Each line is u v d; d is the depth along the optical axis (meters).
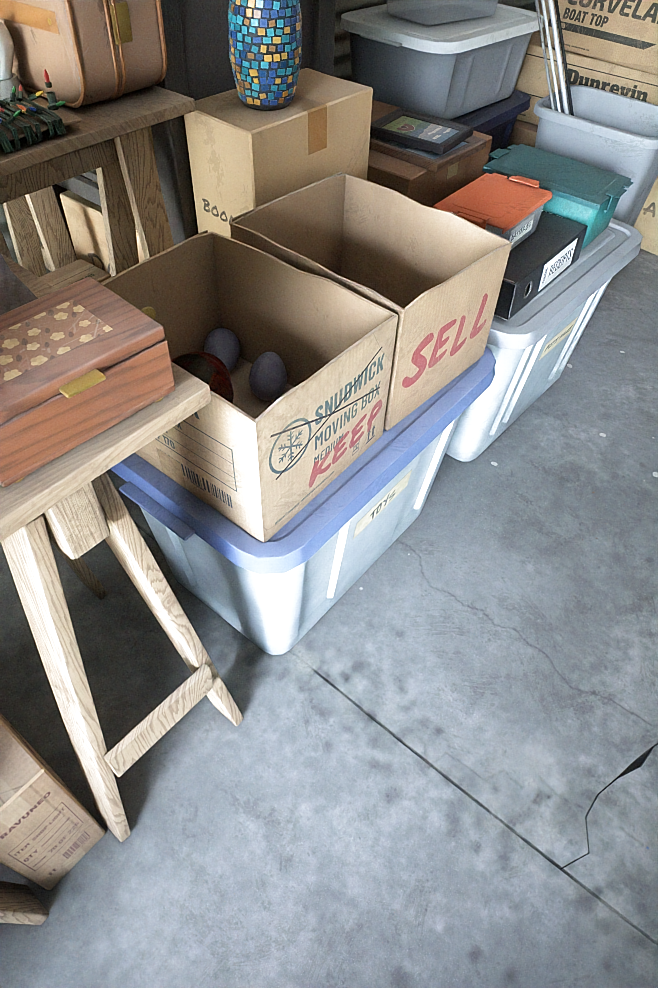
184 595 1.274
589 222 1.344
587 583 1.324
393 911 0.929
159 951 0.884
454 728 1.115
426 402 1.051
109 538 0.636
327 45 1.236
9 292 0.526
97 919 0.907
